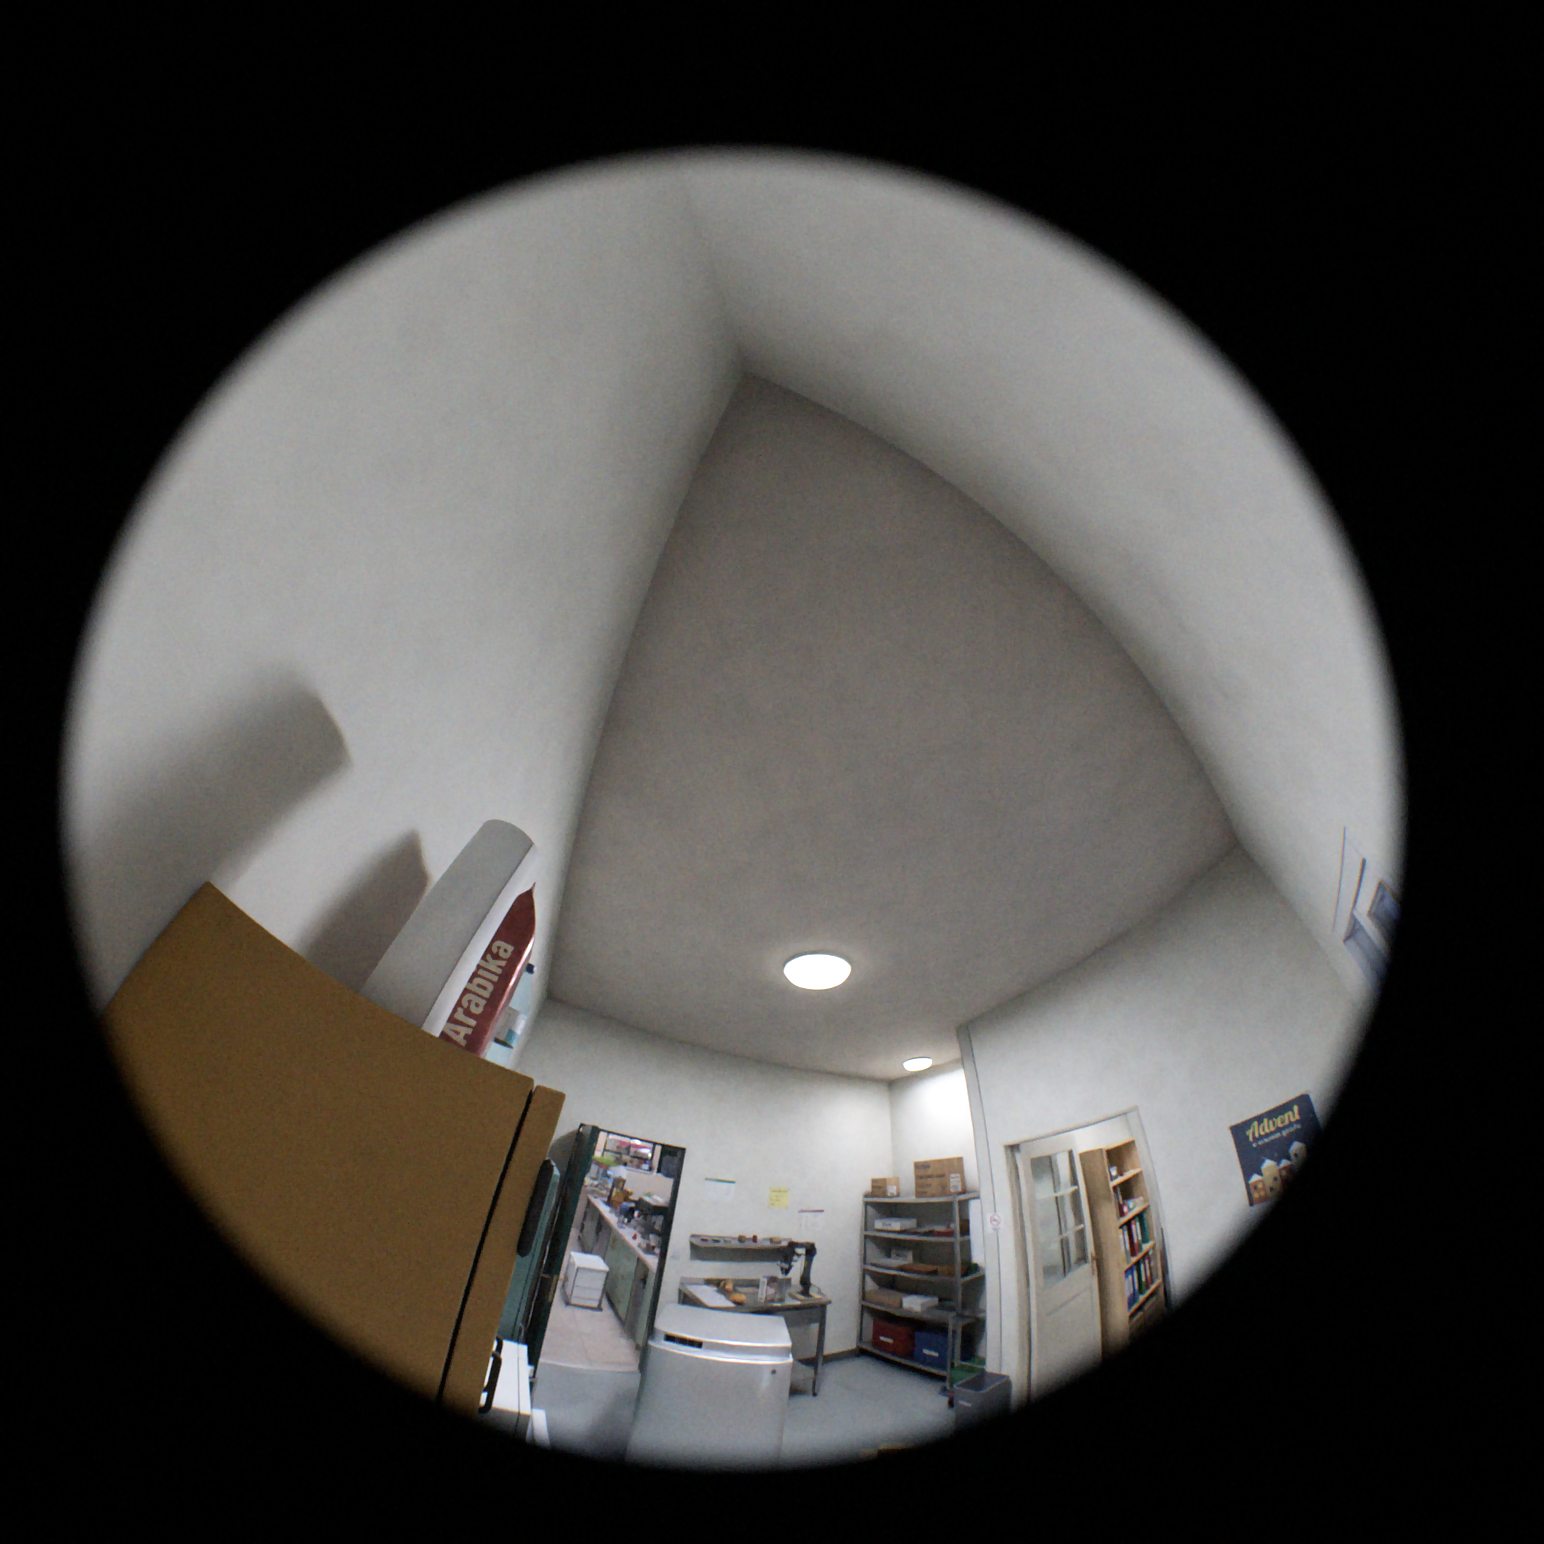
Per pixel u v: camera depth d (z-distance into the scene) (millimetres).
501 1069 176
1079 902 1571
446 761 439
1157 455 191
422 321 92
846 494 769
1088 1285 894
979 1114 2028
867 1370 1197
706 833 1556
